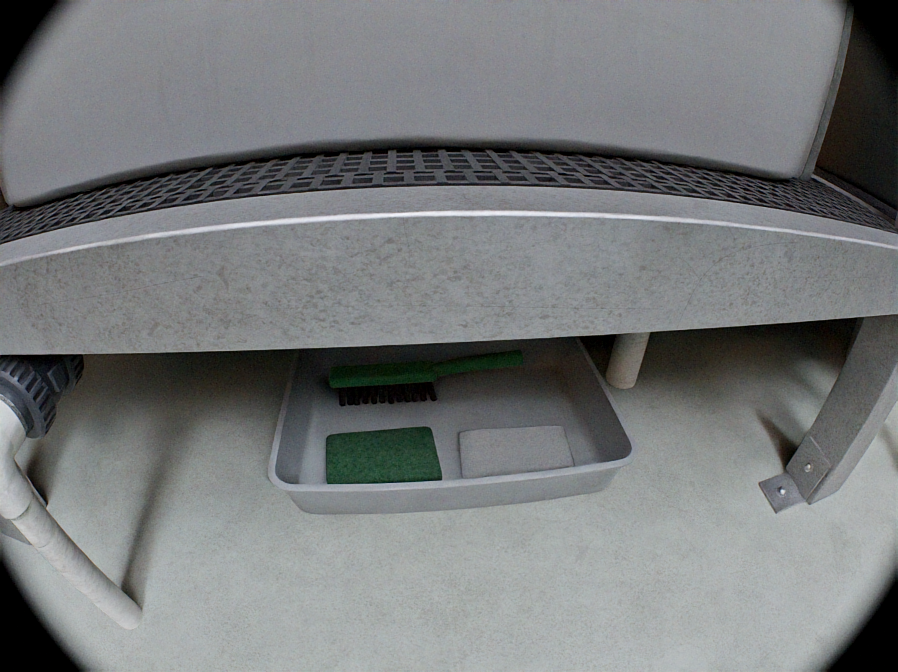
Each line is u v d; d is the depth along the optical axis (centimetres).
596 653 37.6
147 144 29.5
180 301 22.9
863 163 52.0
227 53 26.5
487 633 40.6
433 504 53.1
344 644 38.6
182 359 78.9
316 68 28.7
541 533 52.1
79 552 28.8
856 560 39.2
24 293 20.5
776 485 54.1
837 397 47.0
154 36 23.9
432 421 68.4
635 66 30.5
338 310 24.5
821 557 41.9
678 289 26.3
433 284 24.3
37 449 53.1
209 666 32.9
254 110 29.9
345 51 28.2
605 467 51.2
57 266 20.2
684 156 36.2
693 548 48.0
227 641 36.3
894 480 49.3
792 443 61.8
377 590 44.9
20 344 22.4
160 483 53.8
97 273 21.0
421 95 31.2
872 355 40.4
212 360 79.2
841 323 96.8
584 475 52.9
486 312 25.6
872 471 52.6
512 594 44.9
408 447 61.5
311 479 57.8
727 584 42.4
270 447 62.5
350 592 44.4
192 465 57.7
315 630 39.6
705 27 27.9
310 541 49.8
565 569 47.5
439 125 32.8
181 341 24.2
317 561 47.5
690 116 33.4
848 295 28.9
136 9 21.9
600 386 64.2
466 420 68.8
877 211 40.5
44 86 22.9
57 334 22.6
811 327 94.4
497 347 77.9
